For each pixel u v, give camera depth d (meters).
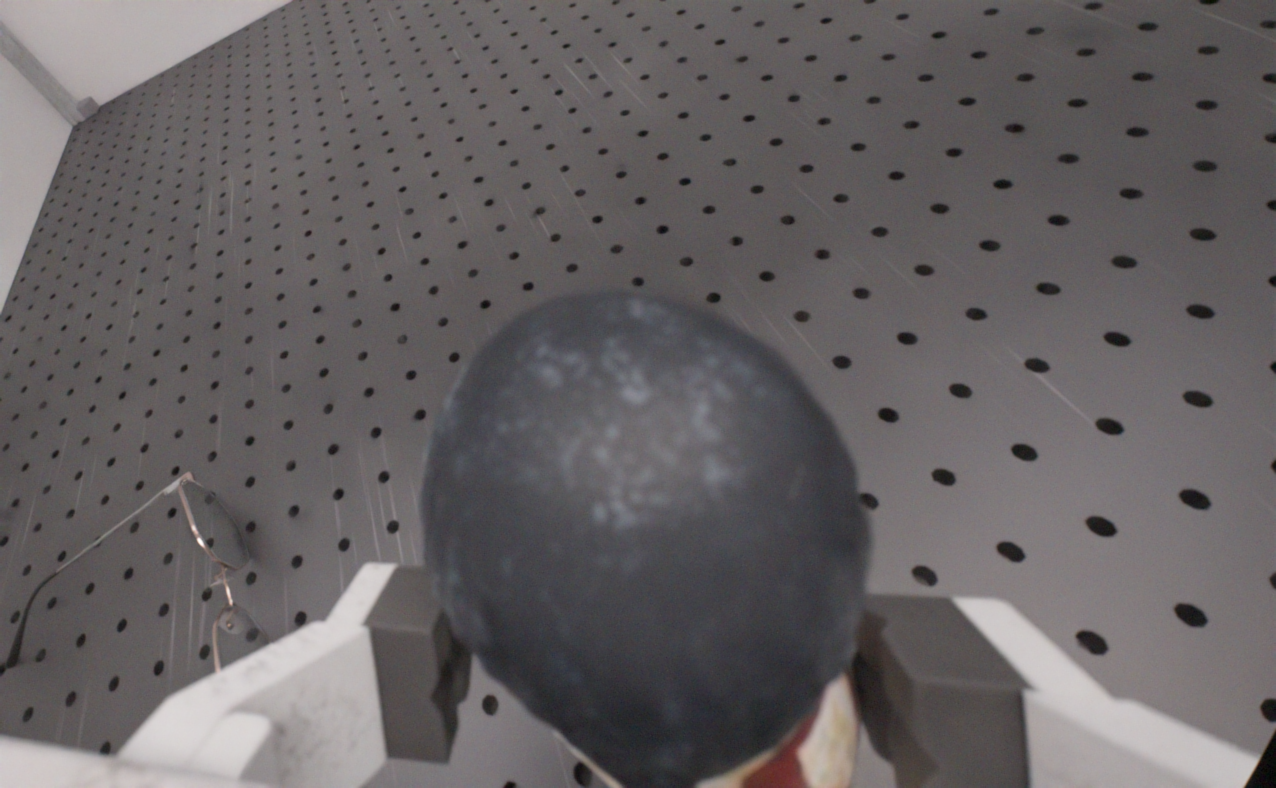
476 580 0.050
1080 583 0.183
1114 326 0.218
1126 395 0.205
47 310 0.524
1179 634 0.169
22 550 0.363
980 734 0.058
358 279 0.390
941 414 0.221
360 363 0.346
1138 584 0.178
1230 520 0.179
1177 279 0.219
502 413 0.051
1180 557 0.178
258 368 0.377
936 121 0.294
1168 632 0.171
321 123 0.531
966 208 0.263
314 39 0.648
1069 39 0.293
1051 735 0.054
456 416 0.056
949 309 0.241
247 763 0.056
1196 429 0.193
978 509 0.201
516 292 0.333
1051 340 0.222
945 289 0.246
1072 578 0.184
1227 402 0.194
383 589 0.085
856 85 0.326
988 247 0.254
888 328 0.246
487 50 0.496
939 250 0.257
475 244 0.367
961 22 0.324
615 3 0.469
